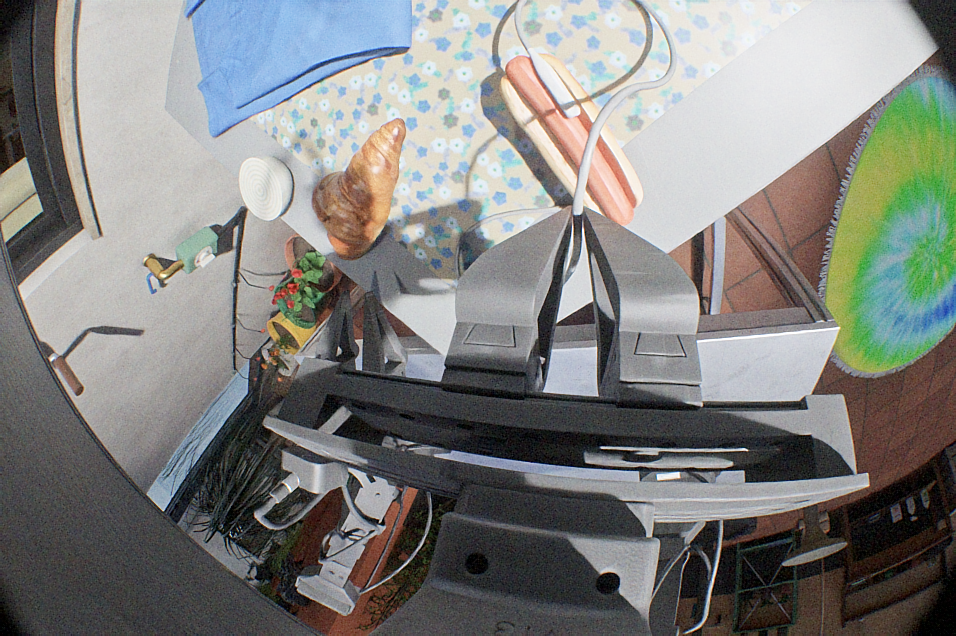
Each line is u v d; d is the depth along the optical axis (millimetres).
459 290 78
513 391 68
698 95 142
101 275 366
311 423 75
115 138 238
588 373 438
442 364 532
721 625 1736
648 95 157
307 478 211
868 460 975
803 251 682
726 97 133
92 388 455
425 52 182
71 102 118
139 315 568
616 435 57
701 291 953
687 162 176
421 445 667
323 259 1141
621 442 60
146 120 276
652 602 256
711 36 110
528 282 74
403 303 365
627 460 71
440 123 219
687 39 119
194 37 187
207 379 1367
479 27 160
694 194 188
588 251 121
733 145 152
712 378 364
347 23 161
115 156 259
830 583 1071
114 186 294
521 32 134
